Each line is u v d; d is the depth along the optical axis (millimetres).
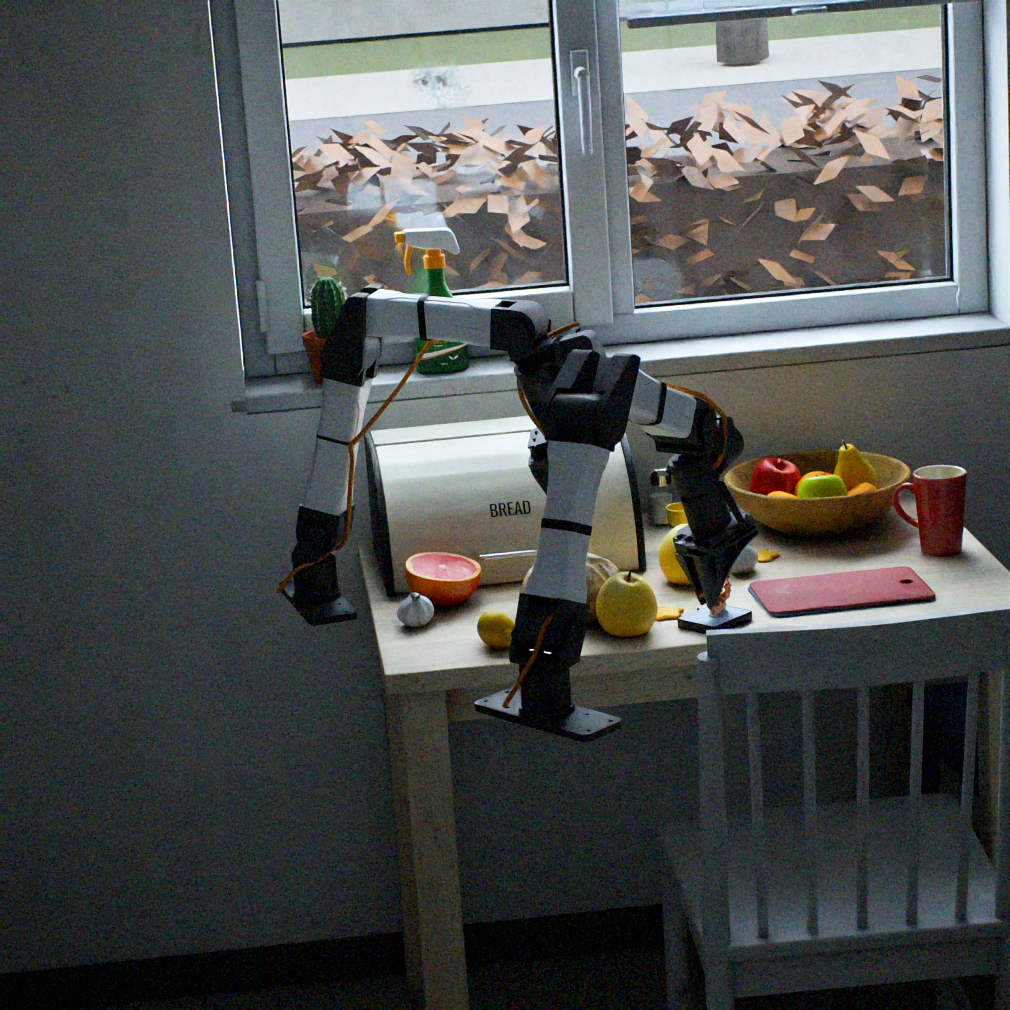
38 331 4075
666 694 3663
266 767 4294
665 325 4298
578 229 4221
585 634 3678
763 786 4393
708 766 3266
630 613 3624
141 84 3995
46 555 4166
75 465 4134
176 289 4080
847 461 4077
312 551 3826
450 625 3755
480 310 3665
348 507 3819
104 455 4135
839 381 4227
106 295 4071
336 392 3758
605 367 3413
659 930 4425
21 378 4091
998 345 4241
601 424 3324
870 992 4220
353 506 3860
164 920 4344
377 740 4302
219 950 4368
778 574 3878
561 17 4132
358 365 3722
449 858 3671
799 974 3389
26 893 4307
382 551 3911
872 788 4414
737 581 3859
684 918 3785
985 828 3773
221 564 4200
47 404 4105
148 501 4161
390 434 4070
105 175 4024
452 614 3802
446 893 3684
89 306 4073
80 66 3979
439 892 3682
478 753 4326
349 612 3808
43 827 4281
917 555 3920
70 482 4140
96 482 4145
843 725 4380
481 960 4405
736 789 4389
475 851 4369
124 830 4297
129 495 4156
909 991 4214
